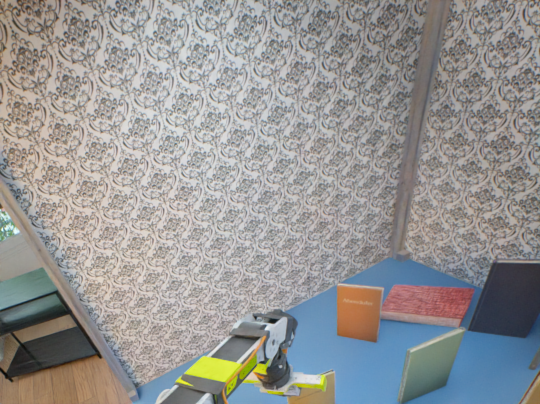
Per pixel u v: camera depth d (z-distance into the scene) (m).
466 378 0.869
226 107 0.813
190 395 0.494
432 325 1.002
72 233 0.874
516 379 0.829
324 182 0.999
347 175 1.008
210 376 0.514
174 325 1.144
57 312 2.762
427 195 1.044
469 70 0.832
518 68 0.760
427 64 0.873
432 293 1.033
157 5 0.682
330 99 0.873
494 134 0.839
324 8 0.767
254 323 0.601
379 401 0.908
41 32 0.656
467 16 0.798
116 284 0.994
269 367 0.643
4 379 3.414
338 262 1.191
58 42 0.669
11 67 0.670
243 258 1.068
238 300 1.161
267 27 0.753
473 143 0.883
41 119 0.725
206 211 0.944
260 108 0.836
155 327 1.125
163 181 0.866
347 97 0.883
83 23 0.665
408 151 1.011
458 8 0.807
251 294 1.162
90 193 0.832
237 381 0.530
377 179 1.046
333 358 1.047
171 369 1.258
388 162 1.024
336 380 0.994
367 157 0.994
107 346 1.080
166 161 0.841
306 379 0.697
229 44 0.748
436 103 0.918
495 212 0.906
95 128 0.760
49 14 0.647
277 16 0.748
